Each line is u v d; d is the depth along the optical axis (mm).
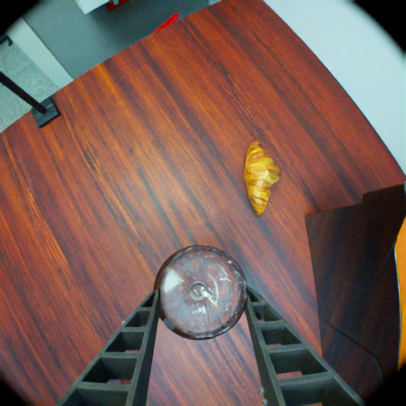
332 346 383
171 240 469
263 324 105
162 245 468
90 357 447
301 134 484
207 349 440
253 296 129
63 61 705
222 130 492
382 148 473
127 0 632
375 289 267
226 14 529
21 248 480
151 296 132
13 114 1365
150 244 470
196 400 428
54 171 497
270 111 493
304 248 456
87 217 482
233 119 494
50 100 507
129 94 511
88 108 512
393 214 226
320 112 488
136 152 494
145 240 471
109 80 518
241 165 481
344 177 469
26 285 470
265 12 526
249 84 502
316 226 414
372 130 479
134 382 78
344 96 490
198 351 441
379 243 253
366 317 287
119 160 493
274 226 463
